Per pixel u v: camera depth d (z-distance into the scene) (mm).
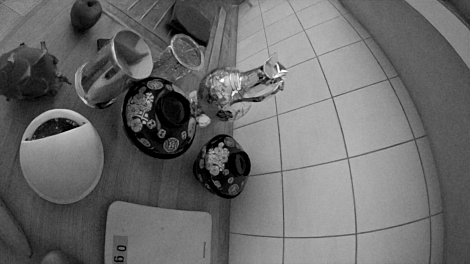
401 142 223
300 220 297
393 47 231
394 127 241
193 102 392
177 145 232
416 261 116
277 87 243
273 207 345
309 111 383
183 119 239
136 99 197
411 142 208
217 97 311
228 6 793
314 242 259
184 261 245
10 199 70
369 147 265
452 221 87
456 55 68
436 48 101
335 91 355
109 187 207
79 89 171
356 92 319
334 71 374
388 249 165
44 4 121
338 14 423
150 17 354
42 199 114
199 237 292
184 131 240
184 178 333
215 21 633
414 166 191
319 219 275
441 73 108
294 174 348
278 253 290
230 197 317
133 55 175
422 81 166
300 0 575
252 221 360
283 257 280
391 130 244
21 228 70
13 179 82
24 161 73
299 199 318
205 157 299
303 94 411
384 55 291
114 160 227
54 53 156
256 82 305
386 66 283
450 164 114
